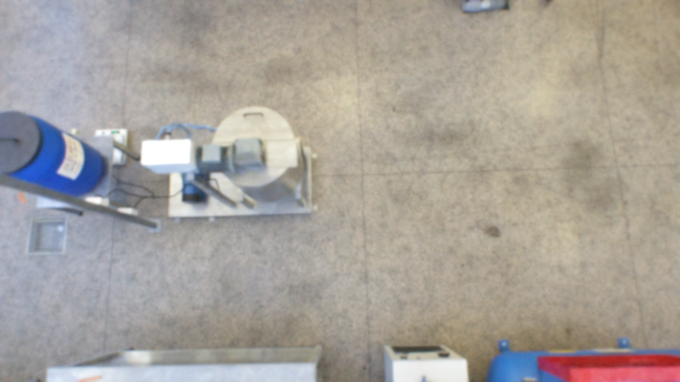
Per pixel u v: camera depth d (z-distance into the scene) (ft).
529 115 10.634
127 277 10.227
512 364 7.922
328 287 9.991
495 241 10.049
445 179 10.395
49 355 9.936
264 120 7.792
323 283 10.014
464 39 11.117
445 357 7.901
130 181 10.707
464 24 11.203
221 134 7.771
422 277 9.951
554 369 7.167
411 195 10.349
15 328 10.092
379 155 10.583
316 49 11.230
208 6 11.618
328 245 10.188
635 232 9.961
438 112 10.745
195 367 7.182
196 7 11.626
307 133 10.773
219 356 9.151
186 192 9.809
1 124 7.548
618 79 10.729
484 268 9.935
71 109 11.168
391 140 10.648
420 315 9.783
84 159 8.675
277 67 11.172
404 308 9.828
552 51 10.952
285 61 11.197
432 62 11.024
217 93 11.092
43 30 11.674
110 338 9.958
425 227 10.181
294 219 10.347
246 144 7.225
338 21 11.369
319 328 9.815
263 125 7.773
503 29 11.130
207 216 10.448
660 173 10.214
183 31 11.495
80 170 8.599
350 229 10.243
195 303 10.040
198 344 9.851
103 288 10.198
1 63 11.522
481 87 10.833
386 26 11.282
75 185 8.706
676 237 9.901
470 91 10.823
